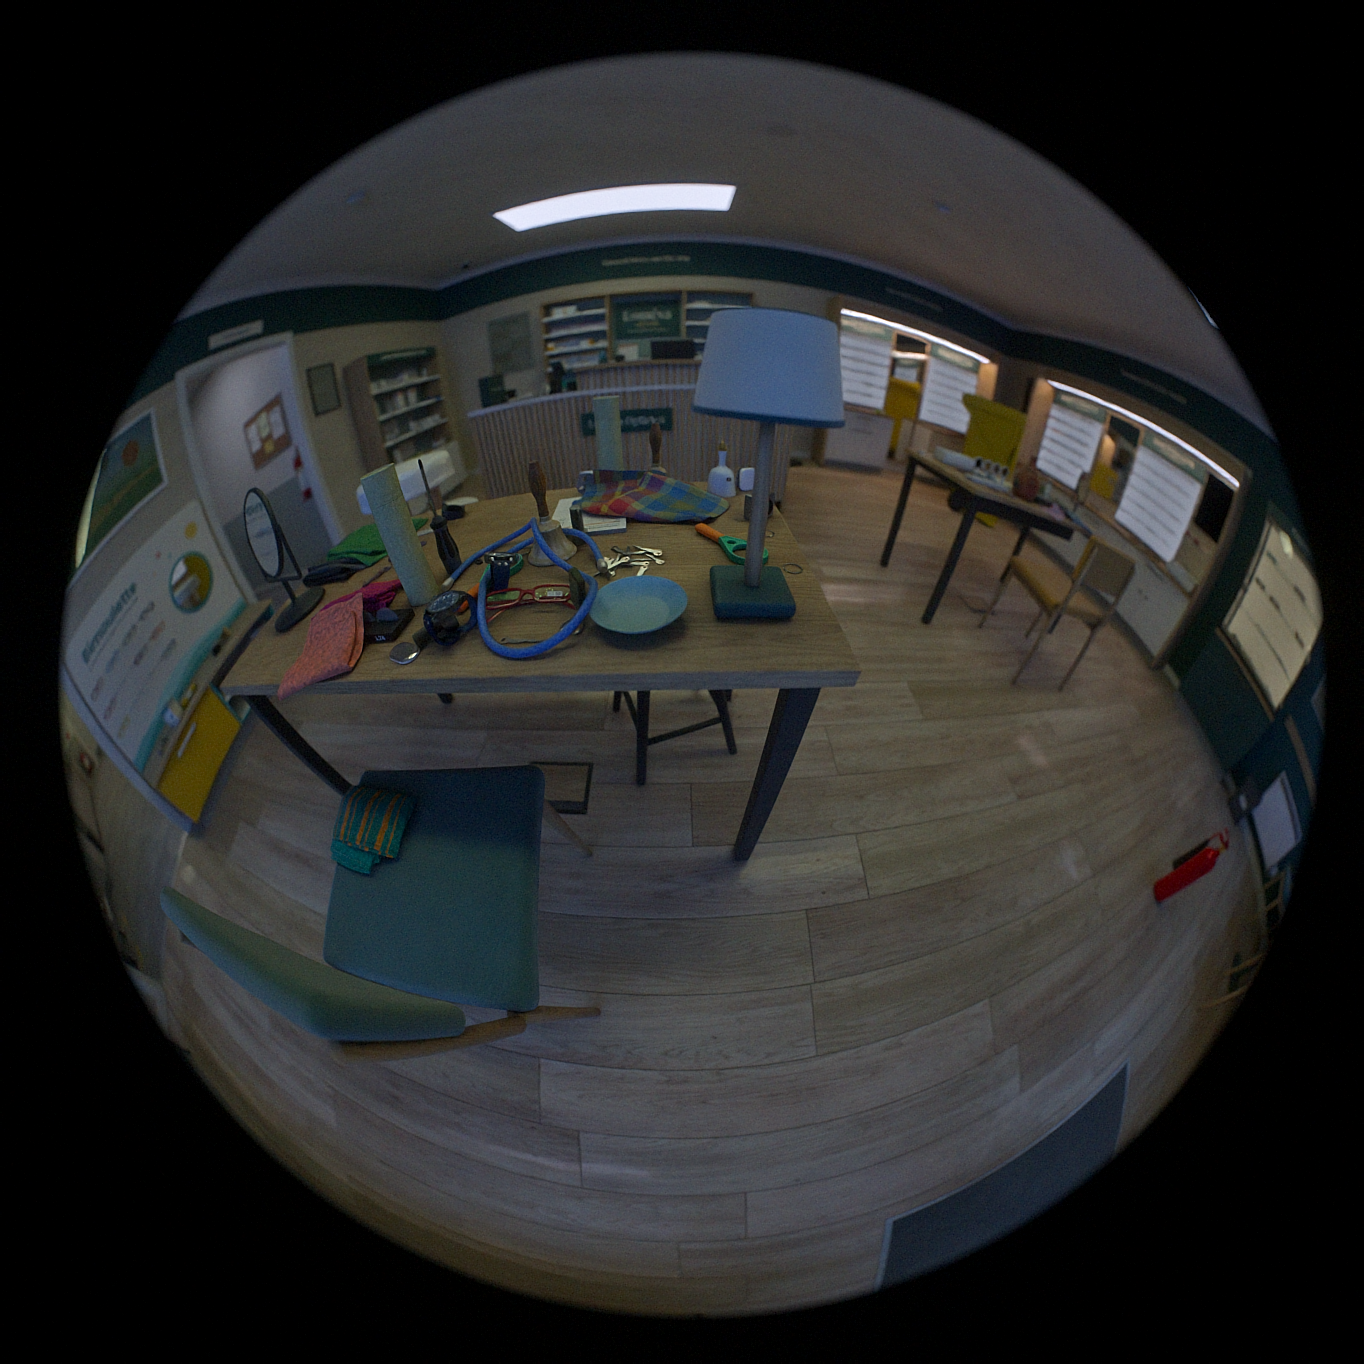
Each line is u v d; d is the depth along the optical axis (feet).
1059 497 7.732
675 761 3.848
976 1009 1.897
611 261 7.184
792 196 3.440
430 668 1.279
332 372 4.343
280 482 5.389
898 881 2.897
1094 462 6.308
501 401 6.489
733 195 3.660
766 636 1.399
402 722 4.083
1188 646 4.057
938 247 3.877
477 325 8.191
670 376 6.069
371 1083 1.165
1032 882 2.627
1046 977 1.868
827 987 2.312
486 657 1.319
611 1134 1.417
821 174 2.233
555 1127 1.397
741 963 2.506
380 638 1.391
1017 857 2.858
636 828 3.340
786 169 2.292
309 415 4.288
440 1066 1.574
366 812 1.613
